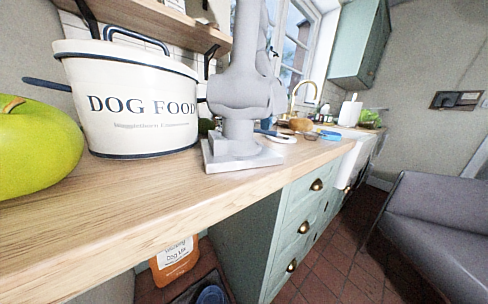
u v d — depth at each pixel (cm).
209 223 13.8
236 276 58.7
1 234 8.0
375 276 77.2
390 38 153.5
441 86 129.6
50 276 7.1
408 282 75.1
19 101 10.3
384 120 166.8
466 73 114.8
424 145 143.0
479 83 113.2
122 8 33.2
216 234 76.2
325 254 88.0
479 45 110.8
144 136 19.1
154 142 20.1
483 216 56.7
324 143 42.2
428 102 137.4
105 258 8.6
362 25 113.7
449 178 64.1
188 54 56.9
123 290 51.3
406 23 142.3
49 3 31.9
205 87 65.7
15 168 9.4
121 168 17.1
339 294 68.4
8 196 10.1
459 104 120.8
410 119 149.1
